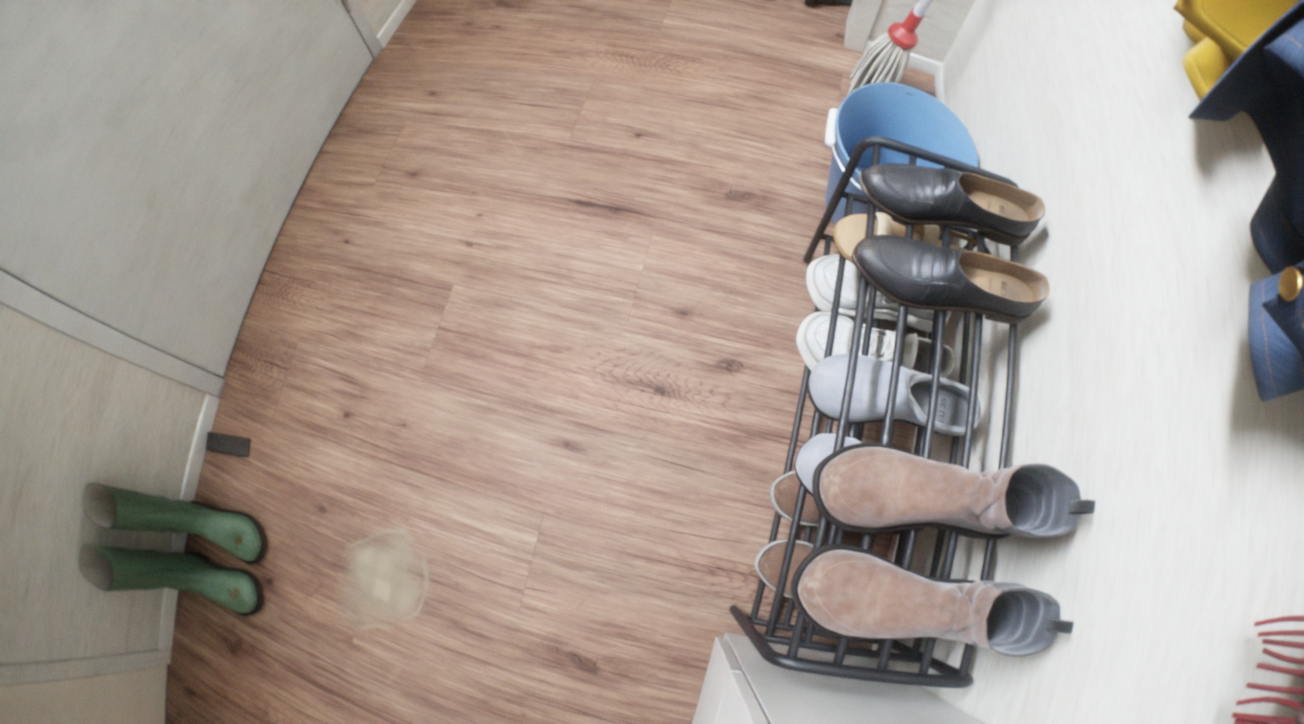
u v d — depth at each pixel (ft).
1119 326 1.643
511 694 3.059
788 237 3.855
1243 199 1.023
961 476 1.773
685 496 3.400
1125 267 1.643
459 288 3.763
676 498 3.397
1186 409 1.220
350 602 3.188
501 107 4.182
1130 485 1.415
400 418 3.523
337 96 4.086
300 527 3.312
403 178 4.017
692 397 3.561
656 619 3.201
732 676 2.141
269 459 3.433
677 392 3.570
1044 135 2.366
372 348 3.651
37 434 1.852
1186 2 0.775
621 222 3.886
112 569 2.155
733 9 4.483
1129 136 1.635
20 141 1.397
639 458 3.462
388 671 3.071
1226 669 0.772
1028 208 2.254
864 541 2.011
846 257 2.814
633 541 3.328
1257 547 0.814
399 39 4.461
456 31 4.455
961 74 3.691
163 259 2.744
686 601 3.230
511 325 3.690
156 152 2.437
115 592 2.473
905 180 2.275
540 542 3.323
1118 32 1.656
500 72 4.289
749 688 1.983
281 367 3.615
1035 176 2.445
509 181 3.987
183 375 3.117
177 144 2.593
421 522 3.344
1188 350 1.251
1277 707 0.558
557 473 3.436
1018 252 2.560
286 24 3.165
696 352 3.638
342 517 3.340
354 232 3.898
